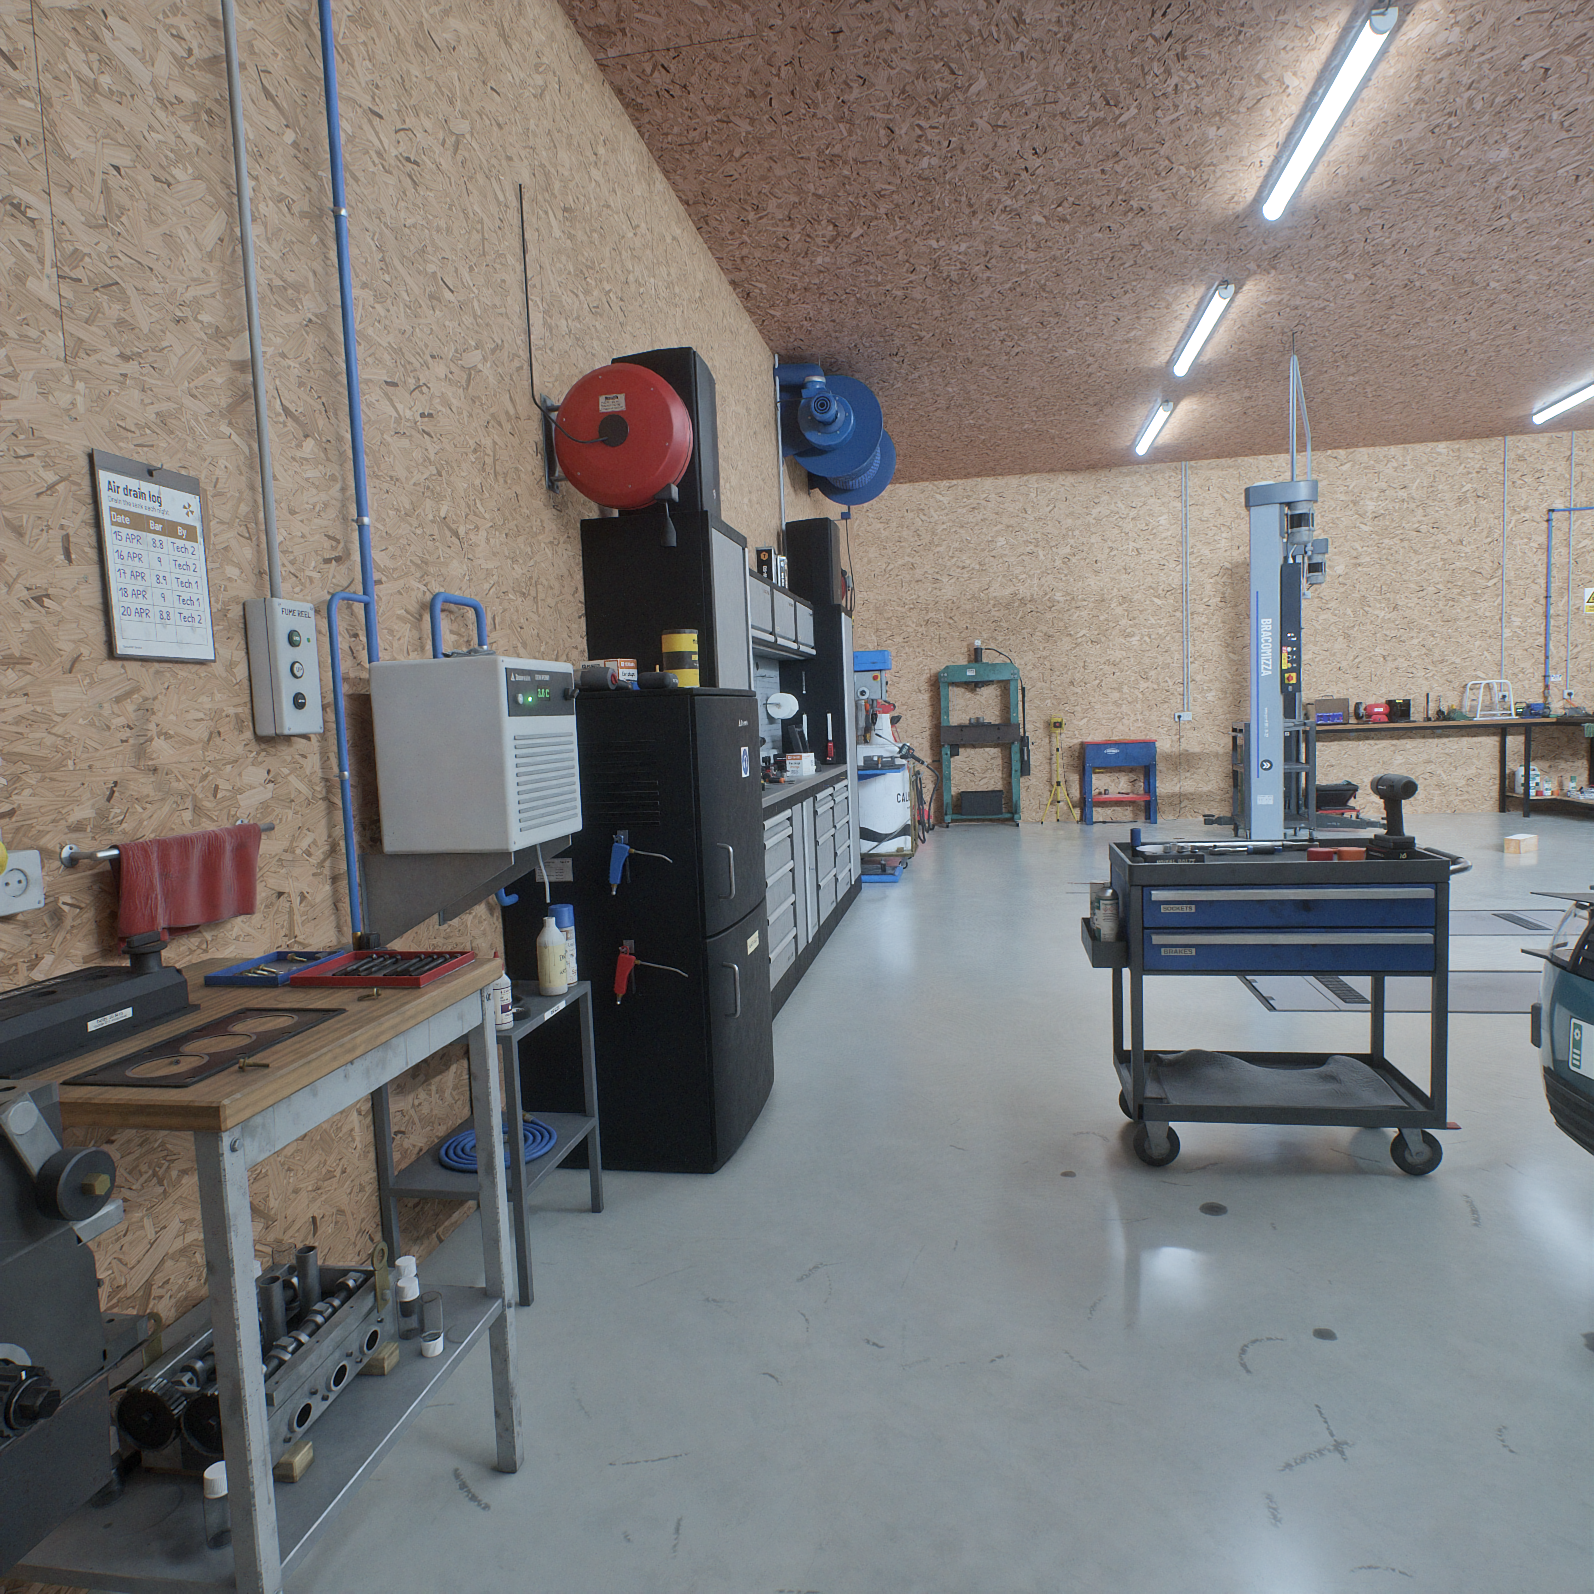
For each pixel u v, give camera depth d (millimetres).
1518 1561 1537
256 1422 1176
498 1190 1760
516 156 3208
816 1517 1675
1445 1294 2221
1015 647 11348
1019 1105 3365
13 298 1518
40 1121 758
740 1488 1745
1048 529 11176
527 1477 1790
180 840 1717
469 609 2842
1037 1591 1519
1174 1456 1778
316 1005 1500
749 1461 1807
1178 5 3718
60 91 1605
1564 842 8455
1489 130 4639
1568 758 10516
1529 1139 2961
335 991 1576
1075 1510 1668
